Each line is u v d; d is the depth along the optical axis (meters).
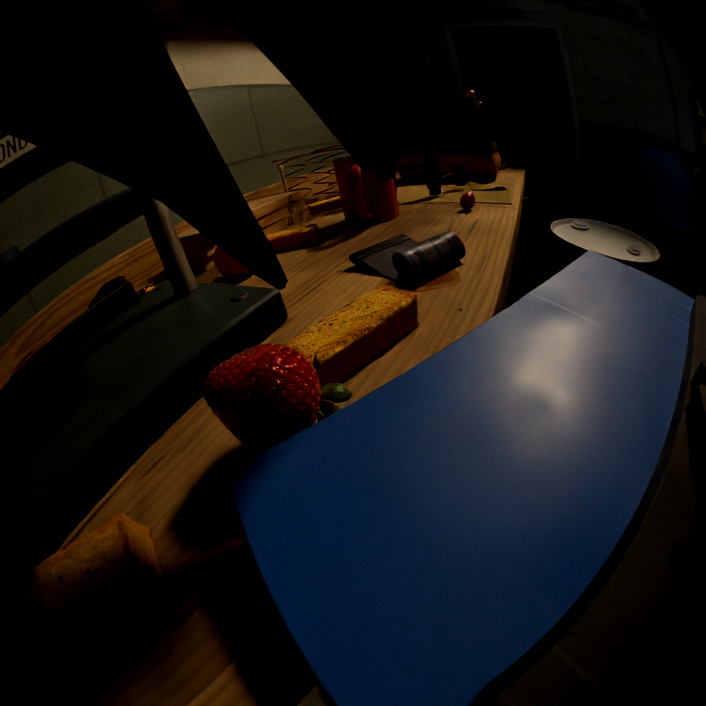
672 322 0.080
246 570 0.077
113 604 0.054
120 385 0.137
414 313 0.166
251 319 0.179
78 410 0.125
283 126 0.642
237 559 0.081
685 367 0.059
